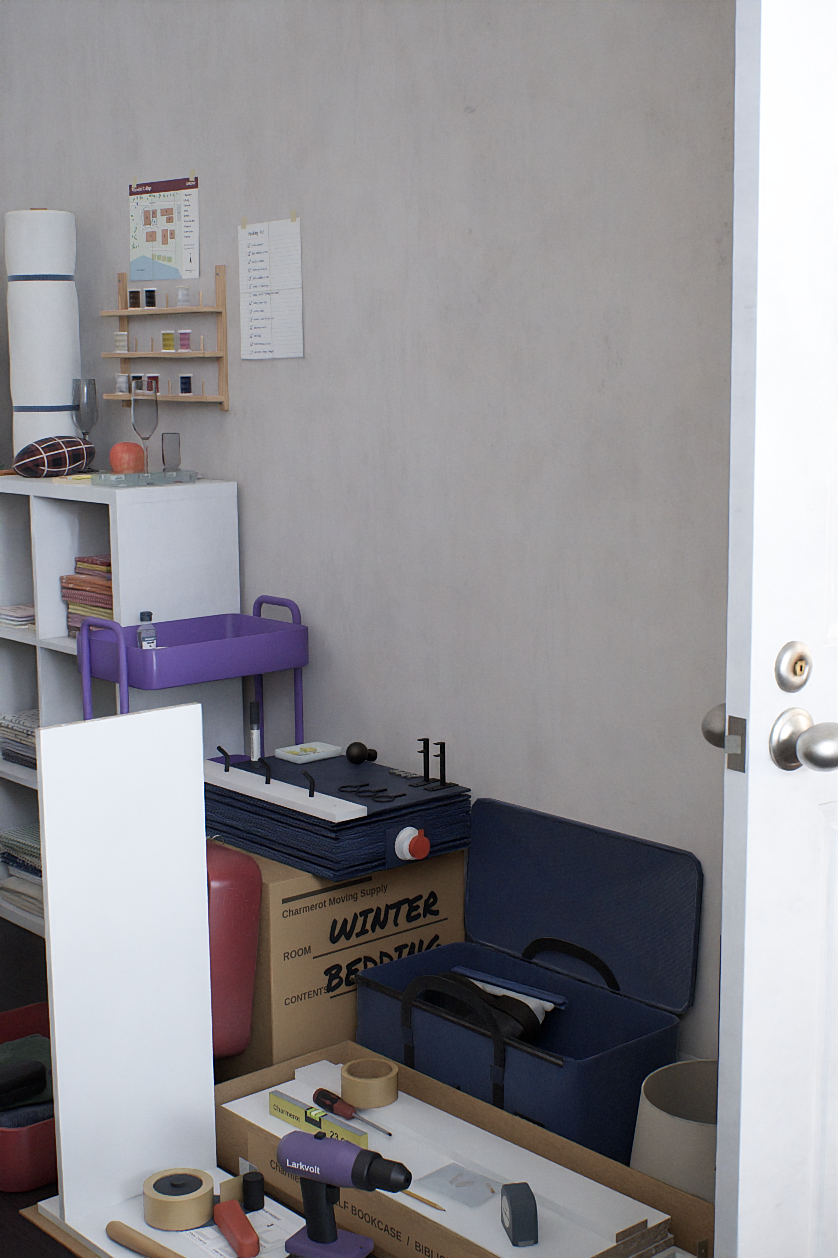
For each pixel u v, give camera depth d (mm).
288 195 3544
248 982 3039
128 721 2628
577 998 3114
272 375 3652
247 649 3453
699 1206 2531
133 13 3893
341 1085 2910
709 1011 2932
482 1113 2876
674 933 2949
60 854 2575
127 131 3963
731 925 1803
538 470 3095
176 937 2730
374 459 3432
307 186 3495
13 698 4233
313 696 3668
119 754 2624
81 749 2579
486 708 3267
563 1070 2762
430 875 3276
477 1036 2908
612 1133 2826
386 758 3508
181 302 3792
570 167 2956
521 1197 2465
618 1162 2651
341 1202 2635
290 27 3479
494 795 3278
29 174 4314
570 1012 3132
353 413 3465
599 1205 2539
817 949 1865
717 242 2740
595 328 2955
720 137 2712
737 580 1747
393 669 3460
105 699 4011
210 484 3712
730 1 2667
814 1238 1934
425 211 3241
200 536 3710
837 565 1816
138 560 3615
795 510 1754
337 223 3437
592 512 3008
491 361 3154
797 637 1779
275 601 3648
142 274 3975
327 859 3049
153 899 2693
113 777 2621
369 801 3132
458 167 3161
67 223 4026
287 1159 2421
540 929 3189
